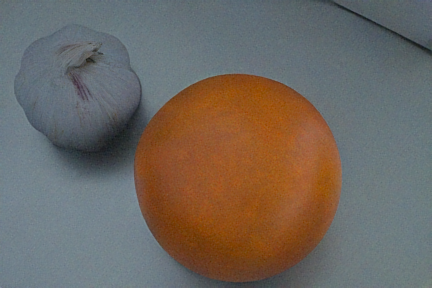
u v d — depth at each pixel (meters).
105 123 0.355
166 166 0.301
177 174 0.299
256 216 0.294
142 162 0.311
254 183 0.294
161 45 0.396
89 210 0.371
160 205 0.303
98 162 0.378
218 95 0.310
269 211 0.294
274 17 0.397
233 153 0.297
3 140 0.385
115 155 0.379
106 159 0.378
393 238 0.357
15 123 0.387
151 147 0.308
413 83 0.381
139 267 0.360
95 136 0.356
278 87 0.317
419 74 0.382
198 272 0.320
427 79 0.381
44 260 0.364
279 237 0.299
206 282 0.356
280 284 0.354
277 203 0.295
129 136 0.381
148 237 0.365
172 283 0.357
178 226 0.301
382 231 0.359
